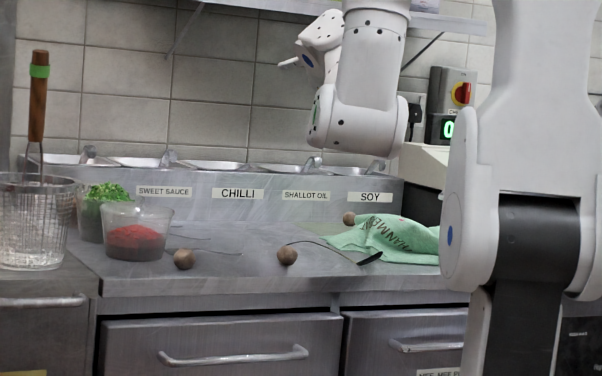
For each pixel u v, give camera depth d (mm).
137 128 2159
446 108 2438
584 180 1373
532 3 1362
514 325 1392
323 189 2170
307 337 1624
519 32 1362
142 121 2162
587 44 1370
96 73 2098
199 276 1512
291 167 2312
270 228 2031
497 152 1362
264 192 2104
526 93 1364
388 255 1813
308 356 1631
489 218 1339
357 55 1320
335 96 1337
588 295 1388
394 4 1320
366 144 1346
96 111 2111
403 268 1732
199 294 1512
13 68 2015
